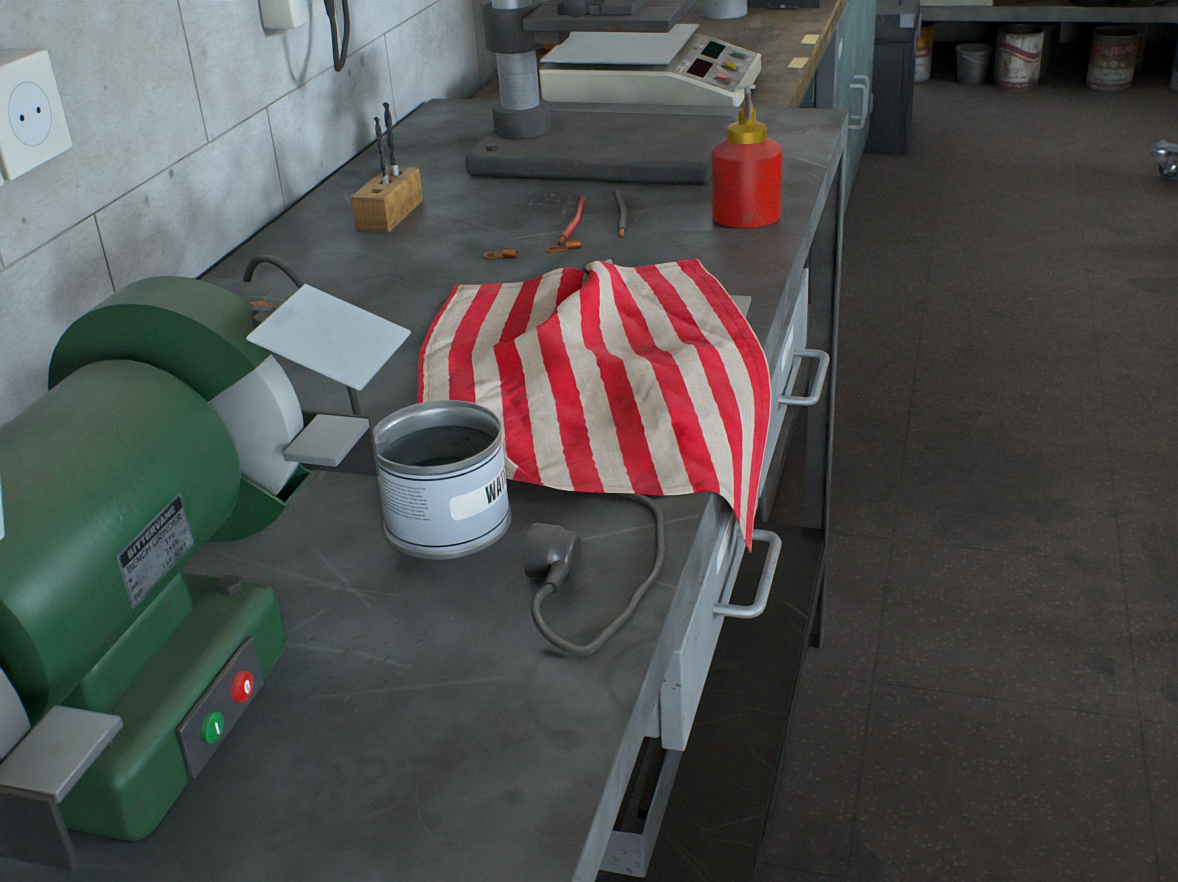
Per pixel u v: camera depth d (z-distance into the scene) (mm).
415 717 752
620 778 730
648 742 1660
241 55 1396
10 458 647
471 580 864
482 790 700
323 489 972
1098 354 2964
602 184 1514
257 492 797
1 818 552
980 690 2033
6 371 1092
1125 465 2561
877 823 1814
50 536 621
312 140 1564
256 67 1427
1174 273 3316
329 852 669
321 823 686
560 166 1524
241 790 710
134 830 670
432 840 672
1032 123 4413
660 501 933
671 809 1570
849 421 2768
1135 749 1907
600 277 1204
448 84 1955
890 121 4165
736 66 1906
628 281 1253
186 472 706
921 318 3175
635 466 973
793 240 1337
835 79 2629
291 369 1147
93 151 1174
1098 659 2079
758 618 1873
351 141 1664
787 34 2228
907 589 2262
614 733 732
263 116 1451
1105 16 4502
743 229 1370
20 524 615
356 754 729
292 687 781
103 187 1192
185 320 743
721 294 1215
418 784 707
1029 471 2562
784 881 1737
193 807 701
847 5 3107
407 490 862
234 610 760
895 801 1846
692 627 884
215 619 754
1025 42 4649
